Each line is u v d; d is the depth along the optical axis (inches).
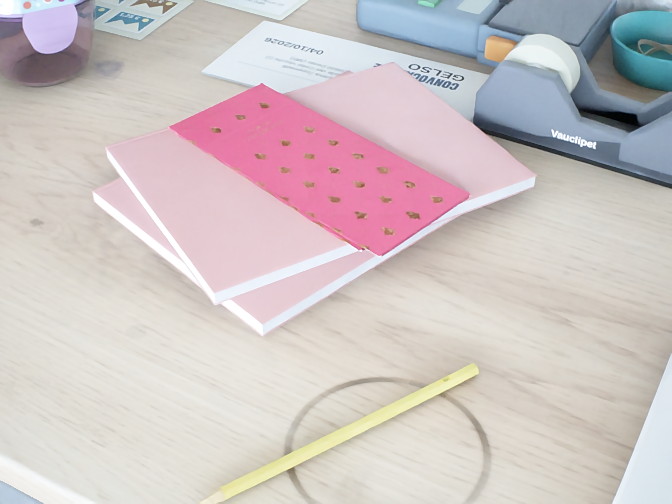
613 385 21.85
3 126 29.65
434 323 23.34
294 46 33.18
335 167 26.40
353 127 28.10
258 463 20.22
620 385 21.85
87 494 19.59
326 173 26.20
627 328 23.22
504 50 31.28
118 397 21.54
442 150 27.26
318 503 19.48
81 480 19.85
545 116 28.10
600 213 26.55
